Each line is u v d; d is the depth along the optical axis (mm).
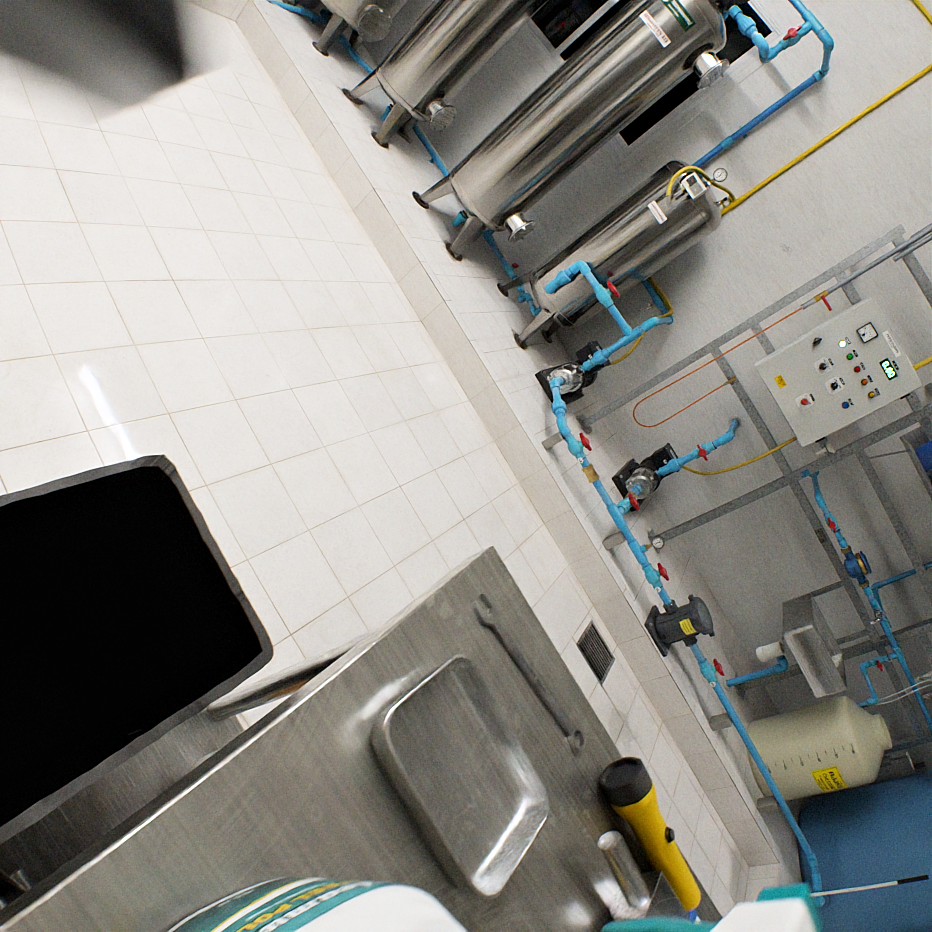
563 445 2492
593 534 2299
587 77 2052
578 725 523
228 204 1805
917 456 1964
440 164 2986
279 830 284
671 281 2756
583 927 400
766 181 2394
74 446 1079
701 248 2642
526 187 2386
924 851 1961
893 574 2555
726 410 2786
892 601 2584
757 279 2553
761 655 2457
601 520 2419
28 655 846
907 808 2156
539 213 2996
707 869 2020
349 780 331
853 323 1950
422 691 404
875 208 2217
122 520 583
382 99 2972
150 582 597
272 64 2429
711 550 3006
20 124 1285
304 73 2398
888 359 1918
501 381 2340
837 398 2045
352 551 1521
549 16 2710
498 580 540
